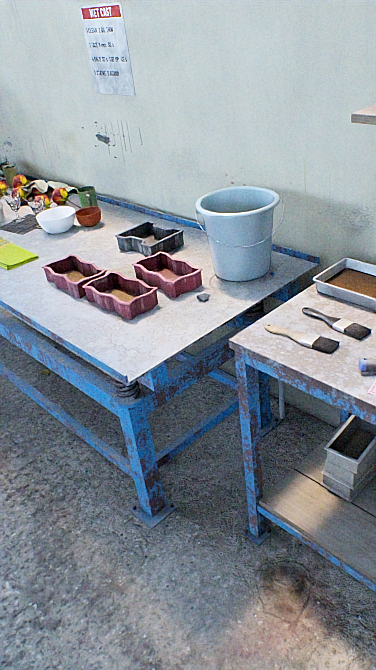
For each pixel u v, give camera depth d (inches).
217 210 81.21
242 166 86.28
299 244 84.90
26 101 124.16
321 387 55.73
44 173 132.72
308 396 98.99
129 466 85.85
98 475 94.23
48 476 95.33
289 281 77.47
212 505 86.24
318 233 81.34
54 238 100.97
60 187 115.73
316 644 66.94
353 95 68.05
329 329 62.89
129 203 112.71
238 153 85.69
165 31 85.45
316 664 65.03
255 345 61.88
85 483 93.03
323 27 66.98
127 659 67.97
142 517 85.56
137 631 70.78
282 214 84.71
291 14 69.22
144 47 90.21
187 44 83.44
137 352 66.89
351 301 66.94
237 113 82.37
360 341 60.28
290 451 93.90
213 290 77.75
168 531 83.10
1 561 81.92
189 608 72.59
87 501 89.71
